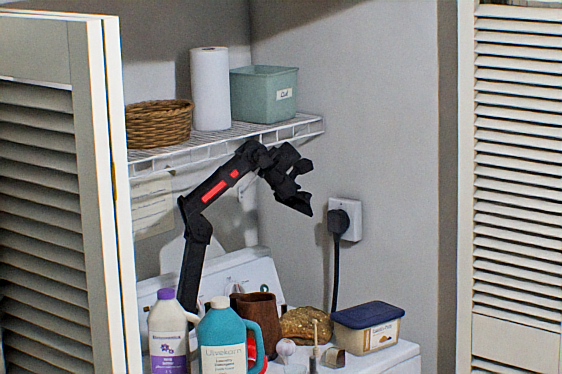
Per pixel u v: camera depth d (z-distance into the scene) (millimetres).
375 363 3189
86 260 1831
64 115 1826
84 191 1797
